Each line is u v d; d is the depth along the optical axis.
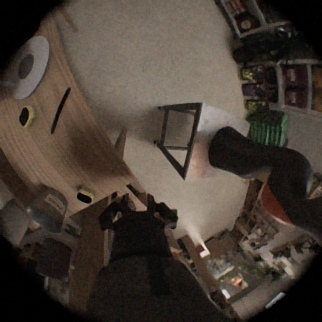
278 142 0.967
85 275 0.146
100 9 0.313
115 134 0.921
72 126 0.204
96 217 0.375
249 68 0.856
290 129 1.035
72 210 0.285
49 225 0.181
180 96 0.976
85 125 0.217
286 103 0.747
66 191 0.254
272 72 0.715
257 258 3.124
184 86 0.945
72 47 0.435
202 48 0.805
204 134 0.438
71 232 0.814
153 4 0.431
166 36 0.667
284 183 0.180
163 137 0.872
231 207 2.645
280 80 0.653
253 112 1.383
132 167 1.105
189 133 1.172
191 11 0.541
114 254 0.069
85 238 0.285
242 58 0.825
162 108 0.871
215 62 0.913
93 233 0.301
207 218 2.284
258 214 2.629
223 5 0.433
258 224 2.363
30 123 0.132
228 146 0.398
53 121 0.167
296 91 0.533
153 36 0.639
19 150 0.139
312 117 0.433
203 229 2.575
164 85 0.886
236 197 2.457
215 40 0.782
